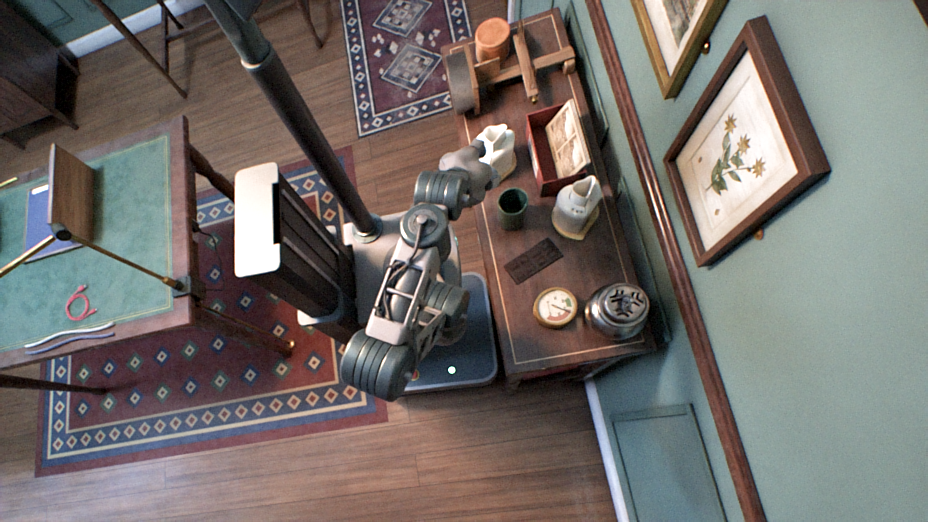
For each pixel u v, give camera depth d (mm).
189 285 1262
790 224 506
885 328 413
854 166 413
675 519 1040
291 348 2003
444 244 600
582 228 950
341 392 1899
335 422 1881
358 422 1856
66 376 2315
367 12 2267
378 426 1832
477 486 1685
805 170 446
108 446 2159
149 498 2047
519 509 1632
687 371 833
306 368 1964
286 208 745
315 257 851
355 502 1795
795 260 509
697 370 793
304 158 2196
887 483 443
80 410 2247
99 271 1379
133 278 1337
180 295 1268
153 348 2204
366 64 2204
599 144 1051
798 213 491
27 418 2333
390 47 2186
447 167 711
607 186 981
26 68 2388
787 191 475
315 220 878
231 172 2300
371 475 1799
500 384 1737
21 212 1527
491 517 1651
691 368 815
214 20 2319
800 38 445
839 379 478
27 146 2768
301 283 784
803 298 508
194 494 1991
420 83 2100
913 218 369
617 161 978
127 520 2054
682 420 897
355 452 1835
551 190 992
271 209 716
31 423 2319
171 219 1344
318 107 2236
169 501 2017
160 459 2073
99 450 2168
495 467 1682
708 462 812
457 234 1907
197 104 2458
